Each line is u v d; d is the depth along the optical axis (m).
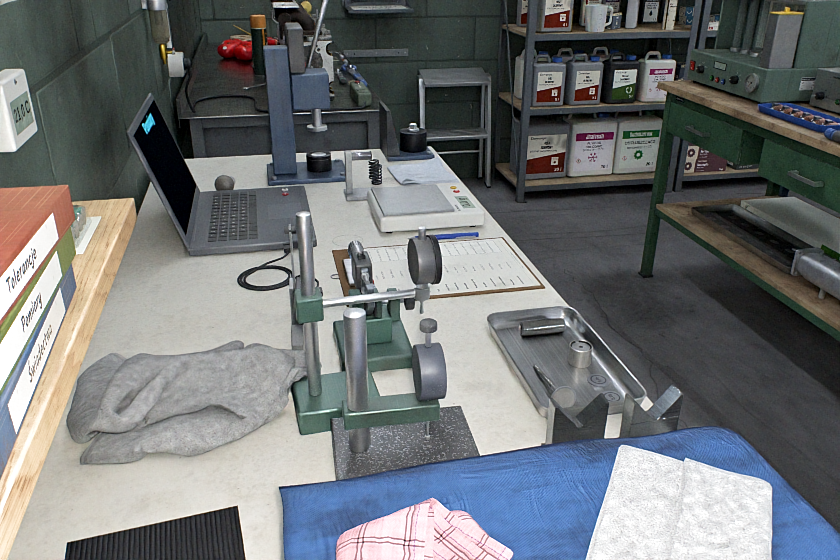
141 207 1.552
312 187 1.682
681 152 4.389
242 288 1.202
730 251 2.739
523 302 1.163
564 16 3.926
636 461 0.657
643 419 0.786
